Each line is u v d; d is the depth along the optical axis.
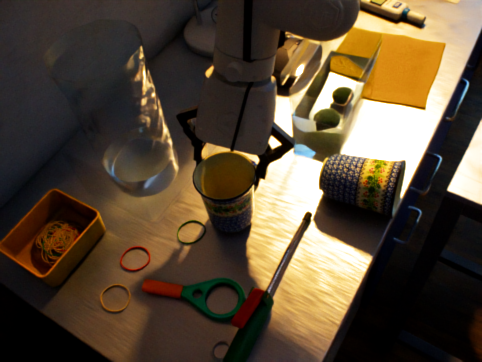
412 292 1.087
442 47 0.928
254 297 0.616
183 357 0.621
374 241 0.692
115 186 0.812
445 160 1.860
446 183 1.794
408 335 1.337
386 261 1.451
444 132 1.606
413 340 1.326
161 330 0.647
